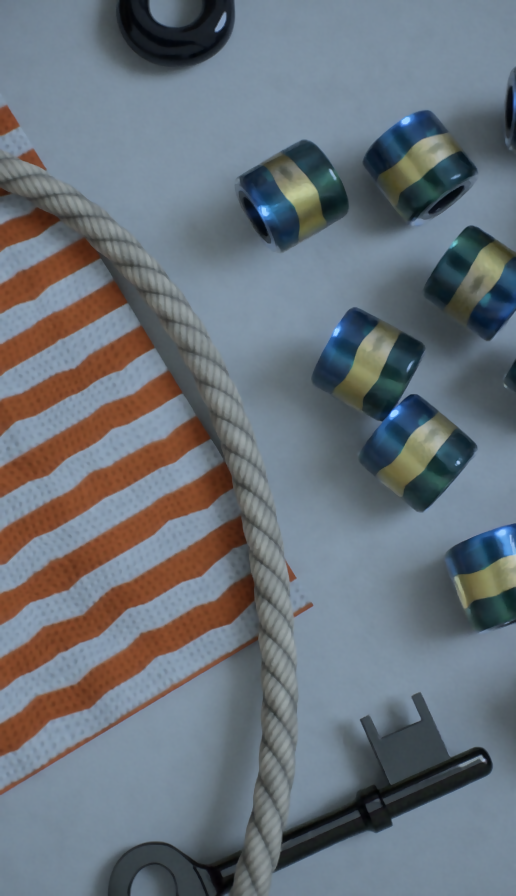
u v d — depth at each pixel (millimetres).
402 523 393
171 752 382
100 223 394
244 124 409
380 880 378
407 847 380
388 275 404
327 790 381
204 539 389
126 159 407
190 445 393
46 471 391
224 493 391
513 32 416
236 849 378
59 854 377
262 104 410
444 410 398
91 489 390
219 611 386
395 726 384
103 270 400
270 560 381
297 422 396
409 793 374
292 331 400
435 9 416
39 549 388
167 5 414
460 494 394
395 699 386
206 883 372
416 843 380
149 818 379
